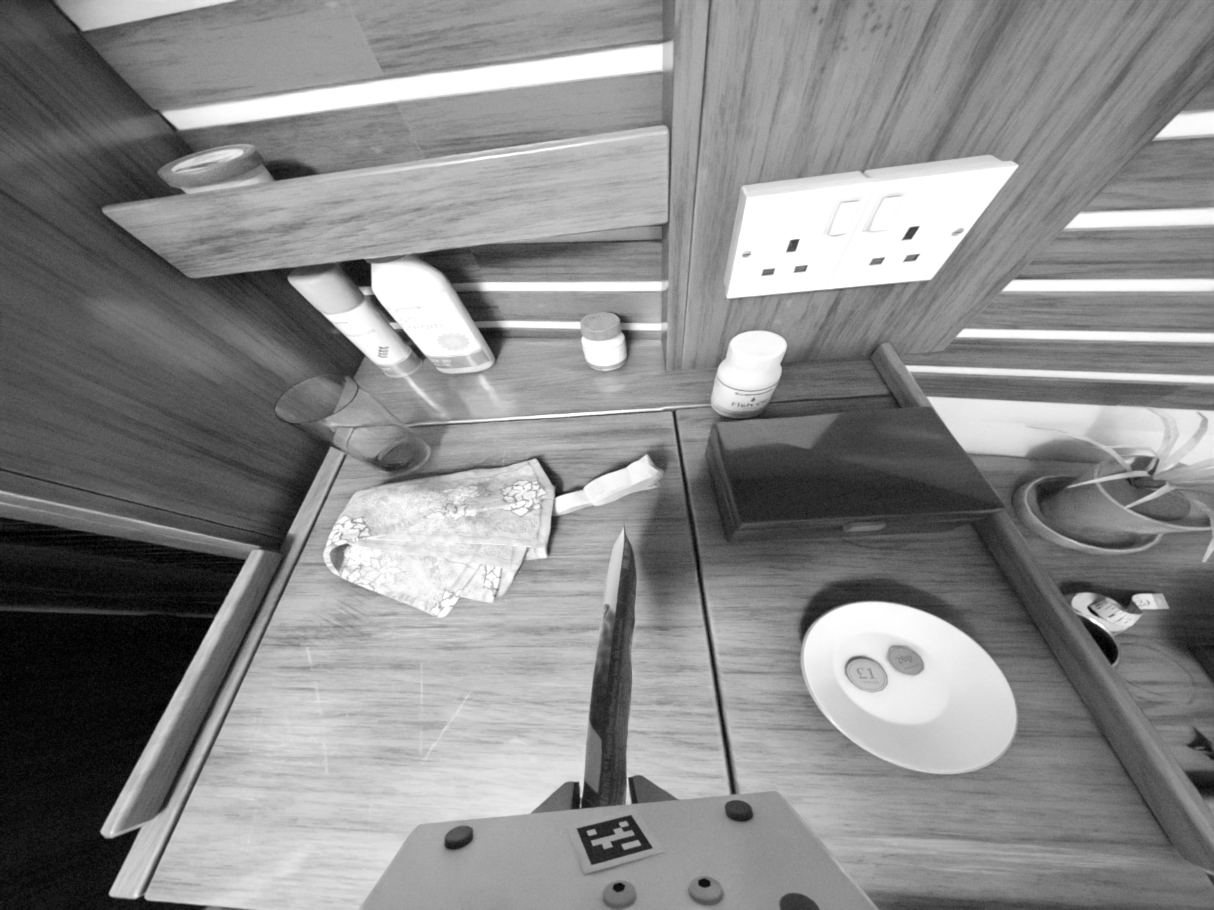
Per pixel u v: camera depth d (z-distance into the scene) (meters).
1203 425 0.409
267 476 0.388
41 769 0.421
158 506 0.300
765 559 0.312
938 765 0.215
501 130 0.301
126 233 0.295
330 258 0.313
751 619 0.288
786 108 0.223
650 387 0.439
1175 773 0.199
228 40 0.273
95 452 0.268
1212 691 0.381
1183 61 0.205
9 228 0.239
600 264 0.399
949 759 0.217
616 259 0.390
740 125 0.231
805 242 0.275
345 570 0.325
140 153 0.309
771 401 0.408
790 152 0.244
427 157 0.329
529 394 0.456
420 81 0.285
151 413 0.301
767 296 0.348
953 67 0.207
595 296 0.439
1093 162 0.249
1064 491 0.461
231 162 0.281
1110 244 0.303
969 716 0.231
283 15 0.258
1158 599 0.427
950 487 0.265
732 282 0.306
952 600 0.280
